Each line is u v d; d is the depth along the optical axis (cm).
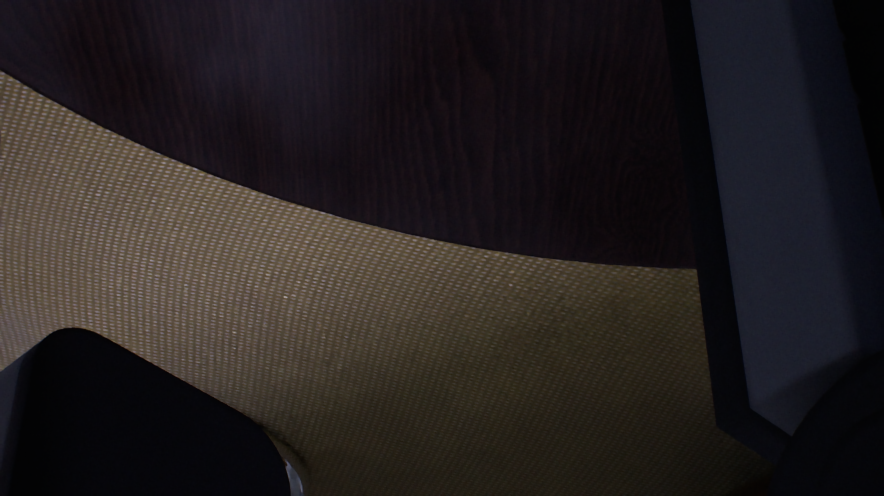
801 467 6.3
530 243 24.2
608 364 37.5
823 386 6.7
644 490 42.7
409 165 24.2
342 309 37.2
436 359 38.5
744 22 8.0
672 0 8.5
